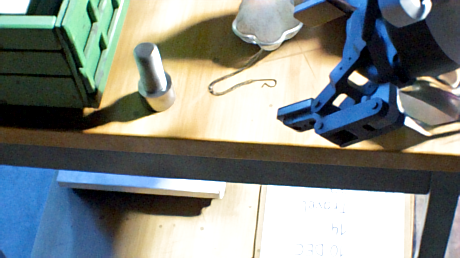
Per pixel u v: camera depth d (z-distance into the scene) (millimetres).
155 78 699
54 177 1375
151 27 782
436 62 517
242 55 751
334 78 564
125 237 1298
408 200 1278
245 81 733
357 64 556
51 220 1329
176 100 731
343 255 1237
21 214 1576
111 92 743
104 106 736
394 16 465
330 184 803
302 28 762
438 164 685
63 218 1329
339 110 581
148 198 1334
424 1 471
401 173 770
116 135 719
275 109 714
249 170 803
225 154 718
